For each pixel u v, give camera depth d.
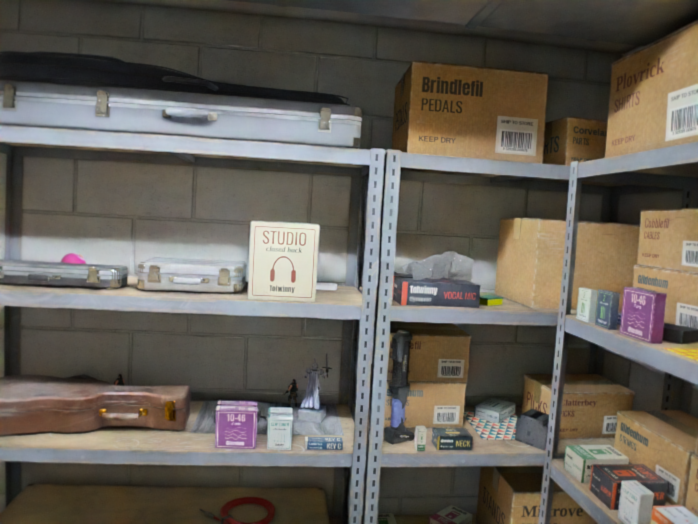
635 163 1.266
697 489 1.267
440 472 2.091
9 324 1.859
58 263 1.578
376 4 1.254
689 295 1.340
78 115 1.448
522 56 2.005
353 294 1.772
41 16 1.801
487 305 1.679
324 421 1.824
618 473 1.369
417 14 1.300
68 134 1.429
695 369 1.045
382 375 1.577
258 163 1.916
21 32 1.801
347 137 1.543
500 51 1.993
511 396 2.106
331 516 2.038
